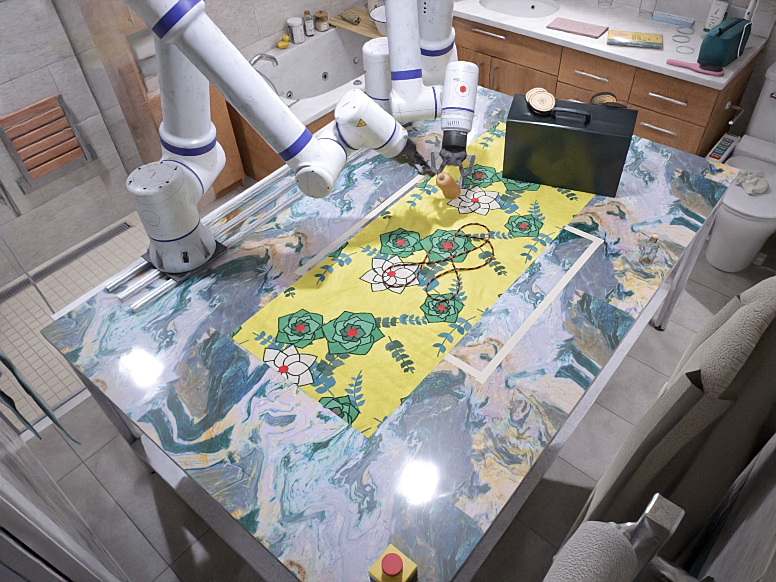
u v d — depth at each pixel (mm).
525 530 2030
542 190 1990
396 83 1820
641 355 2517
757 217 2426
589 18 2884
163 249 1723
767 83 2585
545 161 1927
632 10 2926
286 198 2038
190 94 1556
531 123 1834
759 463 760
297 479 1313
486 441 1353
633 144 2154
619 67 2657
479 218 1906
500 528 1807
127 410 1464
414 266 1766
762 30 2635
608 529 572
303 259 1816
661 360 2493
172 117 1606
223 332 1626
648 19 2842
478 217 1909
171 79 1517
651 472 708
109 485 2229
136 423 1436
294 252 1841
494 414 1401
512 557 1971
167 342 1612
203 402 1469
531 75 2990
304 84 3787
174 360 1567
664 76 2545
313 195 1509
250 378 1513
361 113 1472
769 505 547
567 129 1803
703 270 2846
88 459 2311
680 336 2576
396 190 2036
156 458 2037
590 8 2969
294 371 1519
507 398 1430
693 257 2274
